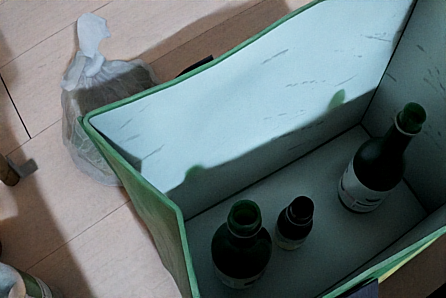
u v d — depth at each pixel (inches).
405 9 15.93
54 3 29.75
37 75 26.42
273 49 13.91
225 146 18.55
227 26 27.85
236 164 20.31
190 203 20.67
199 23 28.04
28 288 15.40
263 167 21.74
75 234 21.33
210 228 21.39
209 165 19.21
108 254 20.82
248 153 20.12
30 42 27.91
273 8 28.63
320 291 19.69
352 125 23.82
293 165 22.94
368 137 23.64
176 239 10.26
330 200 21.93
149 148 14.21
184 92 12.58
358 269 19.96
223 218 21.63
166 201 9.83
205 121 15.77
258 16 28.26
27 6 29.83
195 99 13.41
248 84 15.42
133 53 26.94
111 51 27.10
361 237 20.91
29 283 15.74
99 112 11.12
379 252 20.37
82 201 22.21
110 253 20.85
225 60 12.51
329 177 22.55
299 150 22.57
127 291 19.92
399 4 15.43
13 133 24.35
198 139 16.40
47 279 20.15
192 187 19.89
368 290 8.88
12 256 20.70
